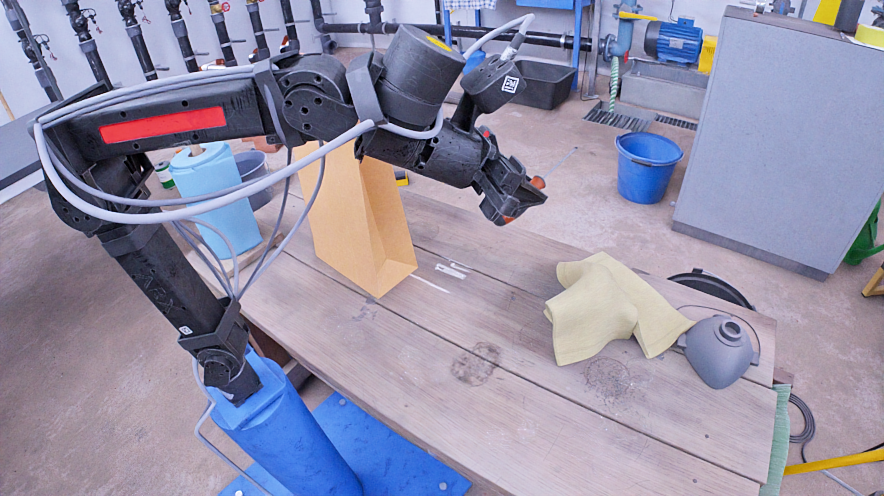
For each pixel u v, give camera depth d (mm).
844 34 998
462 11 3715
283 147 2519
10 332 1347
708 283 1085
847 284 1302
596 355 602
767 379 530
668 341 597
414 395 571
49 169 215
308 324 684
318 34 4600
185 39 3129
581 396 551
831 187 1135
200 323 438
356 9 4397
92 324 1382
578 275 650
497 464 485
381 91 306
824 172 1127
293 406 600
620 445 488
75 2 2278
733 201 1392
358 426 1050
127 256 363
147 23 2967
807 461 844
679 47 2427
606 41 2734
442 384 583
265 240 850
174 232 1858
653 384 552
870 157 1007
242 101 291
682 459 460
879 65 867
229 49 3529
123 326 1371
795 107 1086
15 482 859
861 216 1111
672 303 668
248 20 3790
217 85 285
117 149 293
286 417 579
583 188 1915
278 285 764
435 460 969
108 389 1143
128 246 354
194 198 231
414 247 829
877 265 1361
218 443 1015
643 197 1759
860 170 1046
